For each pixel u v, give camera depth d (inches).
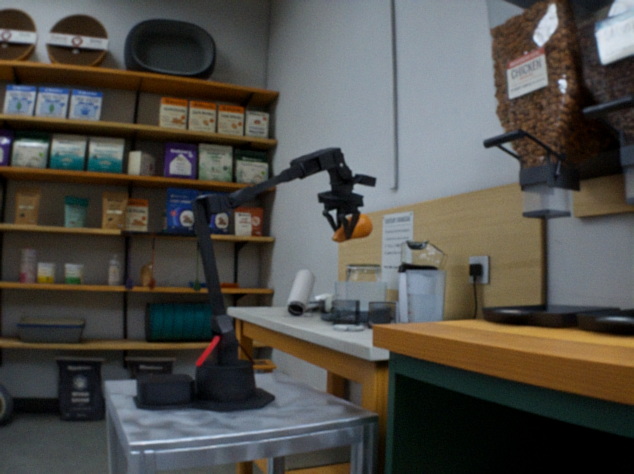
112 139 113.49
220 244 132.46
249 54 138.89
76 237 116.50
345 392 88.67
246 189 41.42
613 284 41.86
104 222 111.30
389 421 34.02
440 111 67.18
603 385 17.82
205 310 120.36
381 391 41.53
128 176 111.88
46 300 112.33
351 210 47.36
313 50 109.86
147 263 123.88
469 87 61.63
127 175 111.79
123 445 32.07
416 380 34.57
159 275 125.02
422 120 71.04
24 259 103.56
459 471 35.94
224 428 32.85
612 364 17.54
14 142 102.17
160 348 112.74
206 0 133.98
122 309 120.41
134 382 45.17
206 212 40.40
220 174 122.78
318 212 103.12
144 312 122.76
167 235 115.00
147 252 124.05
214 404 37.87
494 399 24.98
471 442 36.55
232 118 124.86
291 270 115.48
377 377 41.43
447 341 27.19
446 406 35.62
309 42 112.34
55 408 110.80
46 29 114.31
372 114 84.42
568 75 32.62
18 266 109.78
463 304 60.09
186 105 120.00
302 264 109.64
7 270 108.51
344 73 94.92
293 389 45.64
